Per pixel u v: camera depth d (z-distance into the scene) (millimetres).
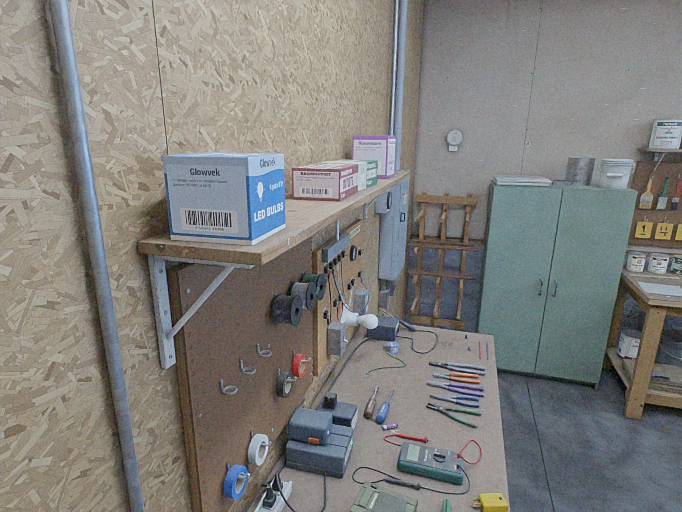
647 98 2962
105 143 550
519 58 3124
